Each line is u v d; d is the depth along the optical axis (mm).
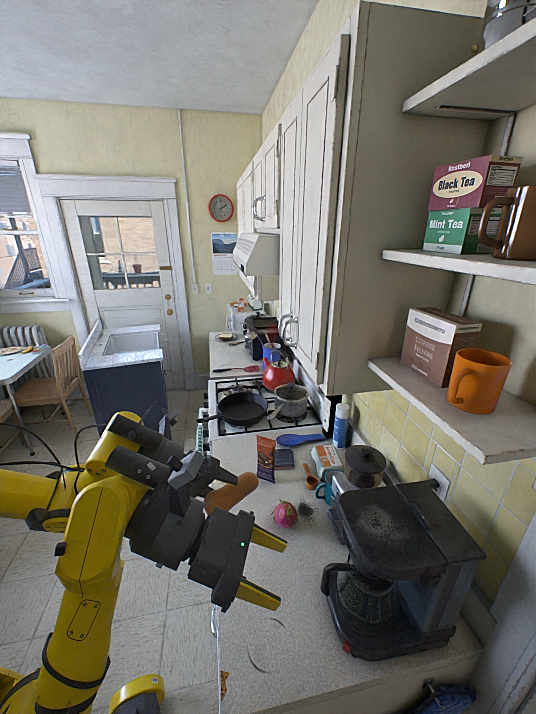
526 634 590
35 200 2678
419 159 610
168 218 2921
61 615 368
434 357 629
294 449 1315
